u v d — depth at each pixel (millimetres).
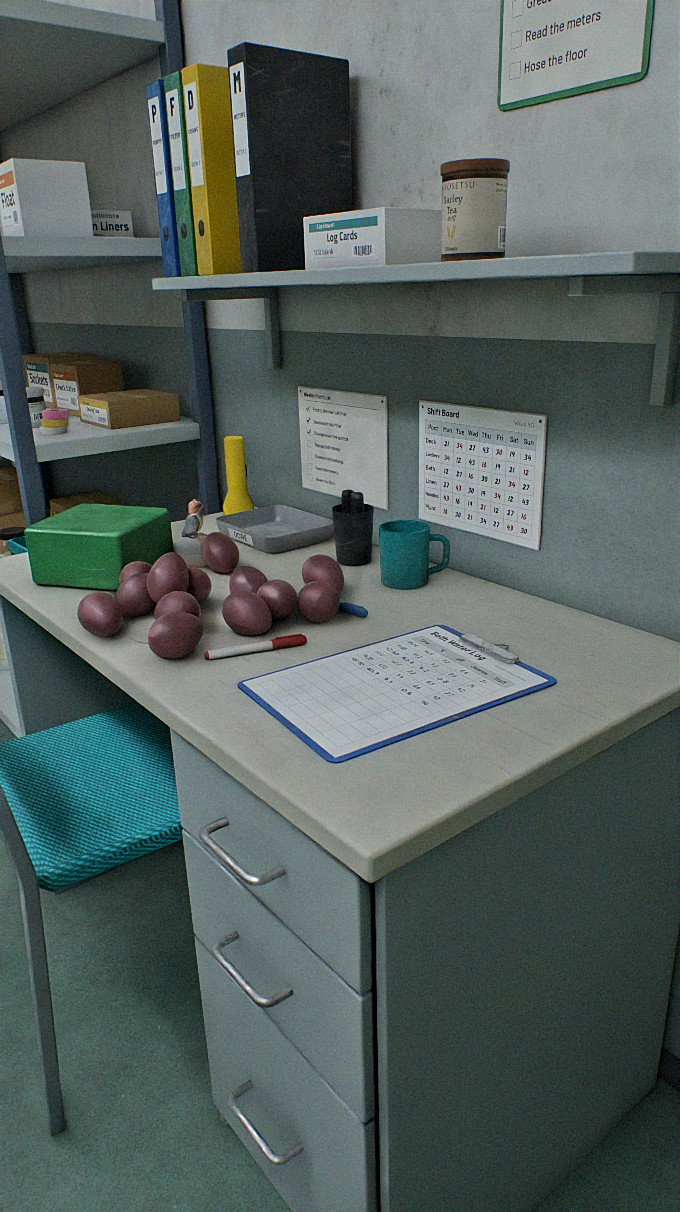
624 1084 1213
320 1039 876
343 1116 878
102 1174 1189
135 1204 1149
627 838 1007
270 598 1151
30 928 1123
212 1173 1186
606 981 1078
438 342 1300
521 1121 1030
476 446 1285
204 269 1381
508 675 999
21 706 1587
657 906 1118
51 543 1326
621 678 993
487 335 1221
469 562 1365
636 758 967
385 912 744
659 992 1203
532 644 1093
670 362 991
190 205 1373
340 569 1274
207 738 893
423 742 866
